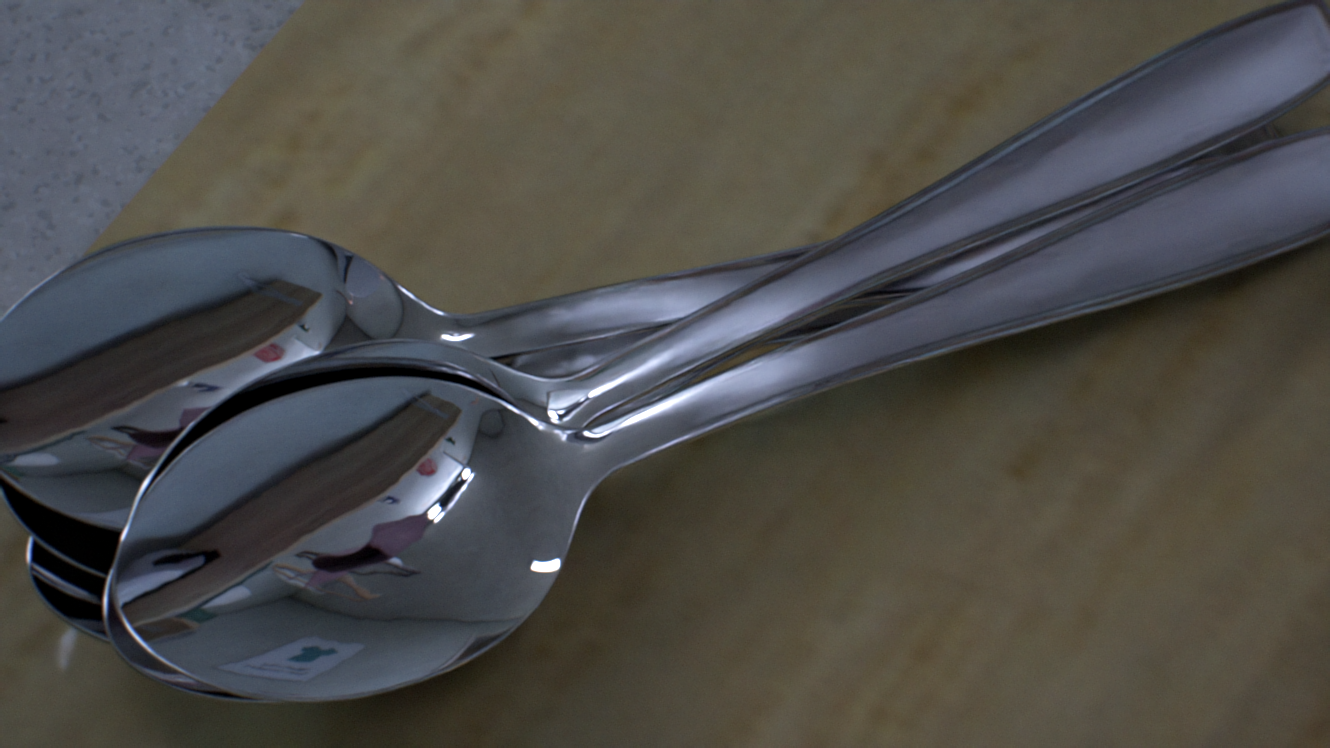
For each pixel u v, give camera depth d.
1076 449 0.414
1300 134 0.423
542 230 0.434
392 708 0.395
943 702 0.394
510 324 0.400
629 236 0.434
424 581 0.385
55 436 0.385
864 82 0.448
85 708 0.395
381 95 0.448
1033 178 0.414
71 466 0.384
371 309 0.401
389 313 0.400
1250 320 0.425
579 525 0.409
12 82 0.452
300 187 0.439
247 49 0.454
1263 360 0.421
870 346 0.399
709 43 0.452
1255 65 0.424
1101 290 0.410
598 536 0.408
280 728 0.394
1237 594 0.402
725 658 0.398
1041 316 0.406
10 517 0.411
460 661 0.377
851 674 0.397
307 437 0.385
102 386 0.390
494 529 0.390
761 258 0.405
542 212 0.436
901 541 0.407
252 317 0.399
